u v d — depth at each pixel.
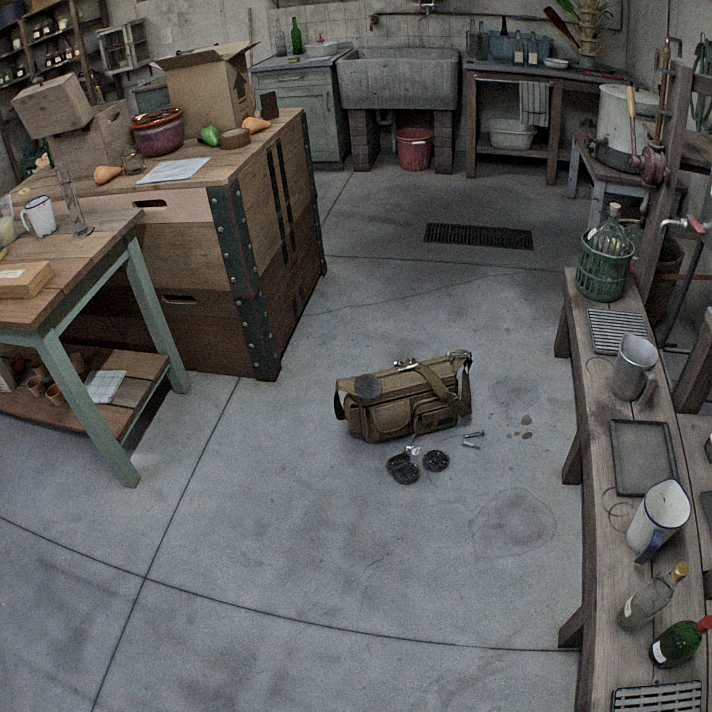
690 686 0.670
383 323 2.242
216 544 1.496
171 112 1.741
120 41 3.299
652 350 1.230
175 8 3.293
